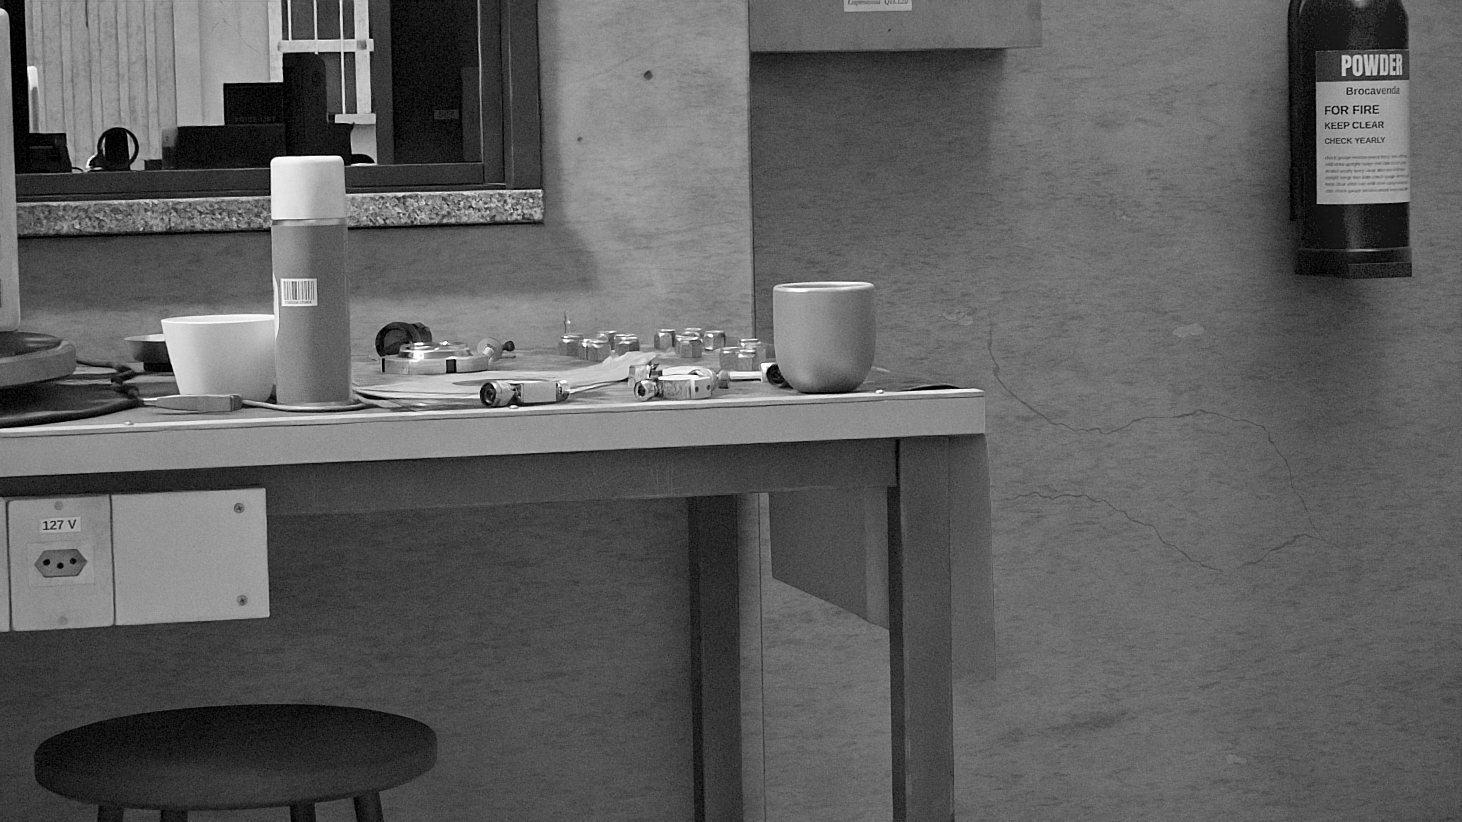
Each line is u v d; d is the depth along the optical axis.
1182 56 4.934
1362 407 5.037
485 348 3.284
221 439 2.679
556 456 2.779
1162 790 5.007
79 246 3.387
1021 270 4.901
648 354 3.087
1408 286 5.041
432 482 2.757
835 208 4.831
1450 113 5.037
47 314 3.384
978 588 2.914
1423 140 5.030
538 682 3.525
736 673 3.506
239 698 3.455
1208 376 4.978
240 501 2.701
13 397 2.966
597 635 3.536
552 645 3.526
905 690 2.854
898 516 2.849
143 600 2.689
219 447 2.679
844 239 4.837
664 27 3.508
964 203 4.874
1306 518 5.029
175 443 2.671
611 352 3.399
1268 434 5.006
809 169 4.818
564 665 3.531
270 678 3.461
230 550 2.702
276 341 2.782
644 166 3.513
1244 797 5.038
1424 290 5.047
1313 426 5.022
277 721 3.009
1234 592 5.011
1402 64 4.846
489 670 3.513
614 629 3.540
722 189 3.534
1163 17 4.923
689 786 3.571
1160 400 4.964
